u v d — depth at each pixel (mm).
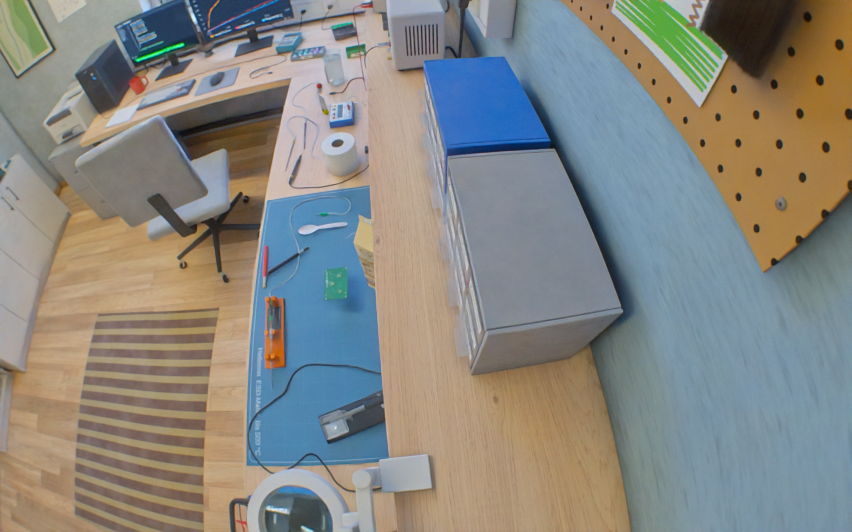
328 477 723
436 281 548
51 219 1975
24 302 1633
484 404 453
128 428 1431
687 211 265
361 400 800
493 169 434
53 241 1996
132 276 1906
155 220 1509
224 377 1591
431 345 498
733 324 218
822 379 127
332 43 1681
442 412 451
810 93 106
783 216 147
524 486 396
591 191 438
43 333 1701
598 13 296
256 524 432
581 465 403
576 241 377
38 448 1292
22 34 1163
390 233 595
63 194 2407
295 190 1150
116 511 1191
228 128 2453
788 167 137
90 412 1455
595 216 437
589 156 428
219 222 1904
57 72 1566
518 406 449
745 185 176
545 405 447
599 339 458
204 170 1655
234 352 1656
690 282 271
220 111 2313
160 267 1930
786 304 164
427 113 626
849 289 110
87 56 1589
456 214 475
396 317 521
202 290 1838
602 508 371
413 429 441
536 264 365
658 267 317
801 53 102
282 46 1630
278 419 789
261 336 897
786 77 119
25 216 1686
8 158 1713
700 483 240
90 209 2254
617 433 410
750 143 164
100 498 1212
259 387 829
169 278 1888
